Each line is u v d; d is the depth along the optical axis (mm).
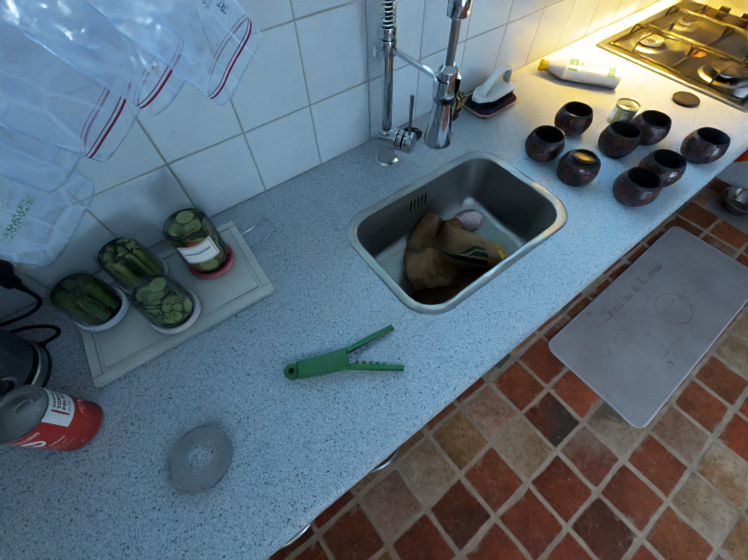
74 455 515
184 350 600
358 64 722
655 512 1209
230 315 628
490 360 586
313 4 589
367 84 770
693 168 829
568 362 1491
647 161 771
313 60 657
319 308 640
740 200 1974
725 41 1149
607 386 1435
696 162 824
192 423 537
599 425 1361
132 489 491
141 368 584
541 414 1385
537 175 822
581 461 1296
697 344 1526
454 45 515
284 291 660
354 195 793
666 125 855
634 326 1576
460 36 839
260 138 702
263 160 743
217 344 605
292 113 709
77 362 590
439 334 611
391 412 542
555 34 1069
